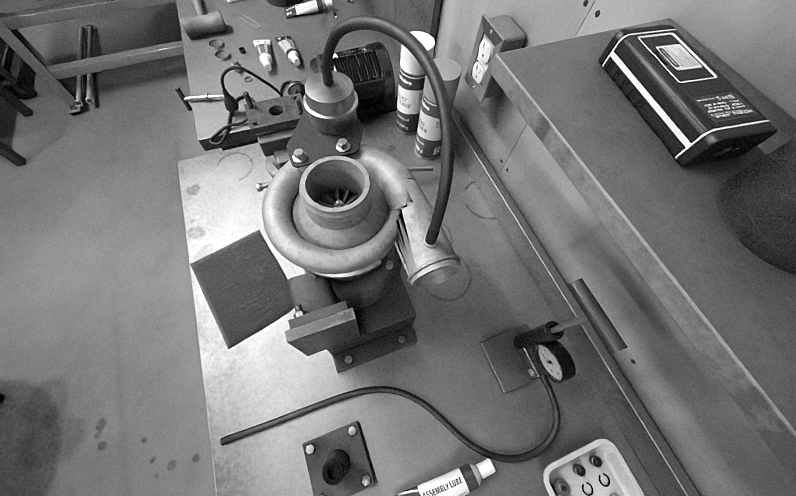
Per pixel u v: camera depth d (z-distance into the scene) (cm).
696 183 22.3
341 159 34.3
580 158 22.8
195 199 68.4
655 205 21.3
